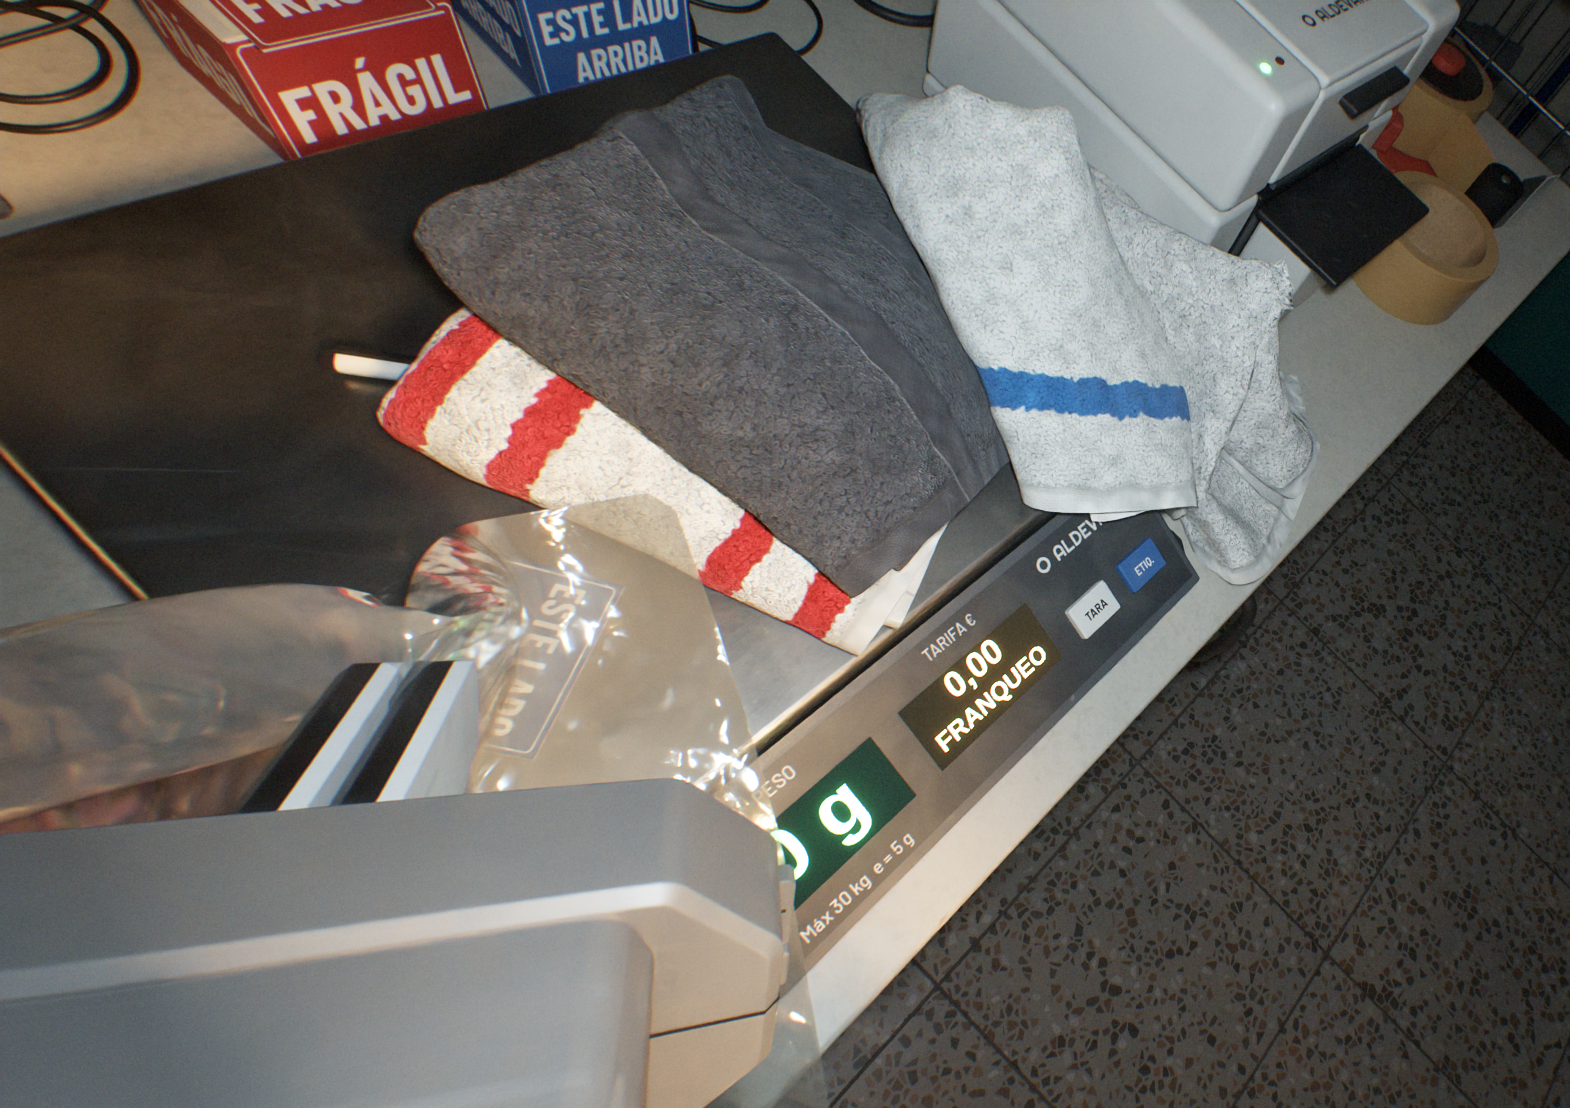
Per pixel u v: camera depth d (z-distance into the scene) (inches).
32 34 14.85
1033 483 14.72
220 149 15.30
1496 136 31.15
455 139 14.44
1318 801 56.86
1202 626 18.22
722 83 14.20
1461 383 80.08
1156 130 17.88
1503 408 80.73
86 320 11.58
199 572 10.85
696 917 4.97
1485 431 78.43
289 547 11.27
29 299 11.46
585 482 11.77
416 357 12.38
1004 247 14.25
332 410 12.10
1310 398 22.19
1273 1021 49.91
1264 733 57.57
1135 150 18.53
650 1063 5.28
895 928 13.85
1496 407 80.42
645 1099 4.91
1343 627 63.53
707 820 5.51
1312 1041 50.22
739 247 12.54
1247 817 54.64
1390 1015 52.51
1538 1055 54.84
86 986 3.87
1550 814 63.06
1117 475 15.20
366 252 13.17
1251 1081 48.13
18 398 10.98
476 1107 3.81
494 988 4.26
